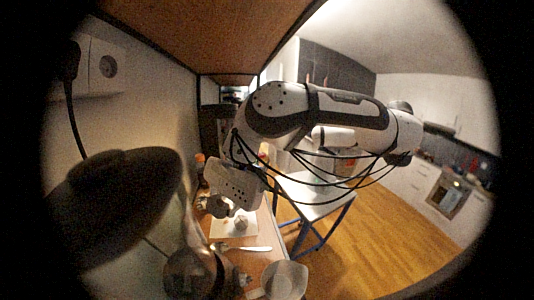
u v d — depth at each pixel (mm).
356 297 410
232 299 116
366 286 466
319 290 549
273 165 2404
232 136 243
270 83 153
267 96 148
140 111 189
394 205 1309
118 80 88
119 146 132
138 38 100
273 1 103
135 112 172
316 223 1240
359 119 140
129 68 122
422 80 921
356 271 629
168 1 60
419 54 581
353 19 666
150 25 89
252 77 849
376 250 761
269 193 1752
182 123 443
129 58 111
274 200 817
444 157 825
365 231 1024
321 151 589
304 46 1383
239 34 203
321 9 672
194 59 314
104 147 95
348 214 1321
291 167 2062
